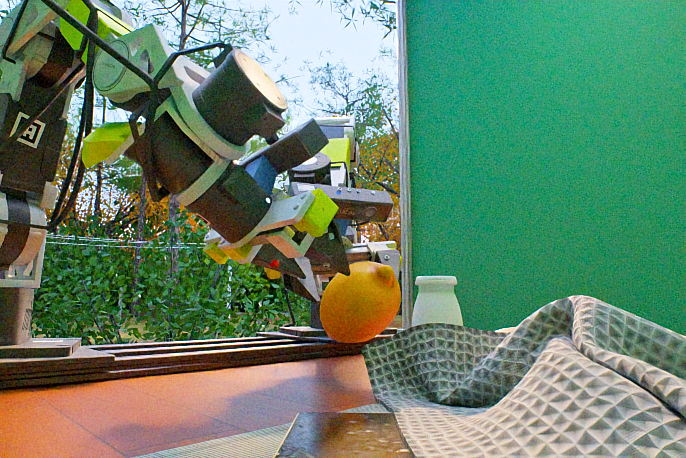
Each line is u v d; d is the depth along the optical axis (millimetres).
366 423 280
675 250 749
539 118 944
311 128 386
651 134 794
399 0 1247
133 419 309
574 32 911
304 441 243
